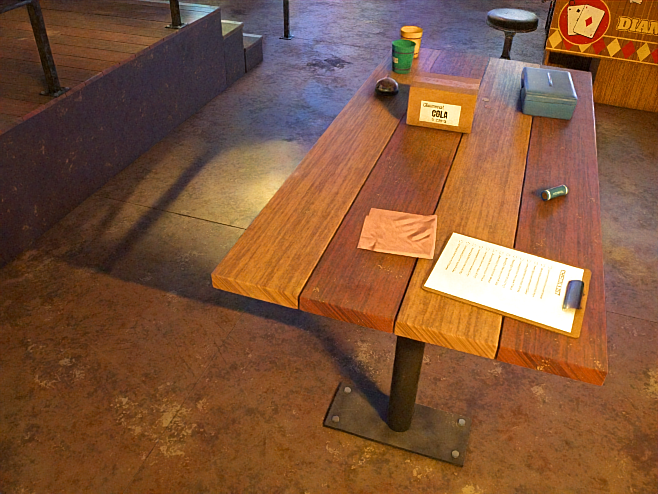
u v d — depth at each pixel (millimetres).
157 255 2468
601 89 3834
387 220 1377
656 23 3483
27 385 1898
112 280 2332
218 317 2180
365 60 4415
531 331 1100
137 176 2983
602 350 1063
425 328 1104
